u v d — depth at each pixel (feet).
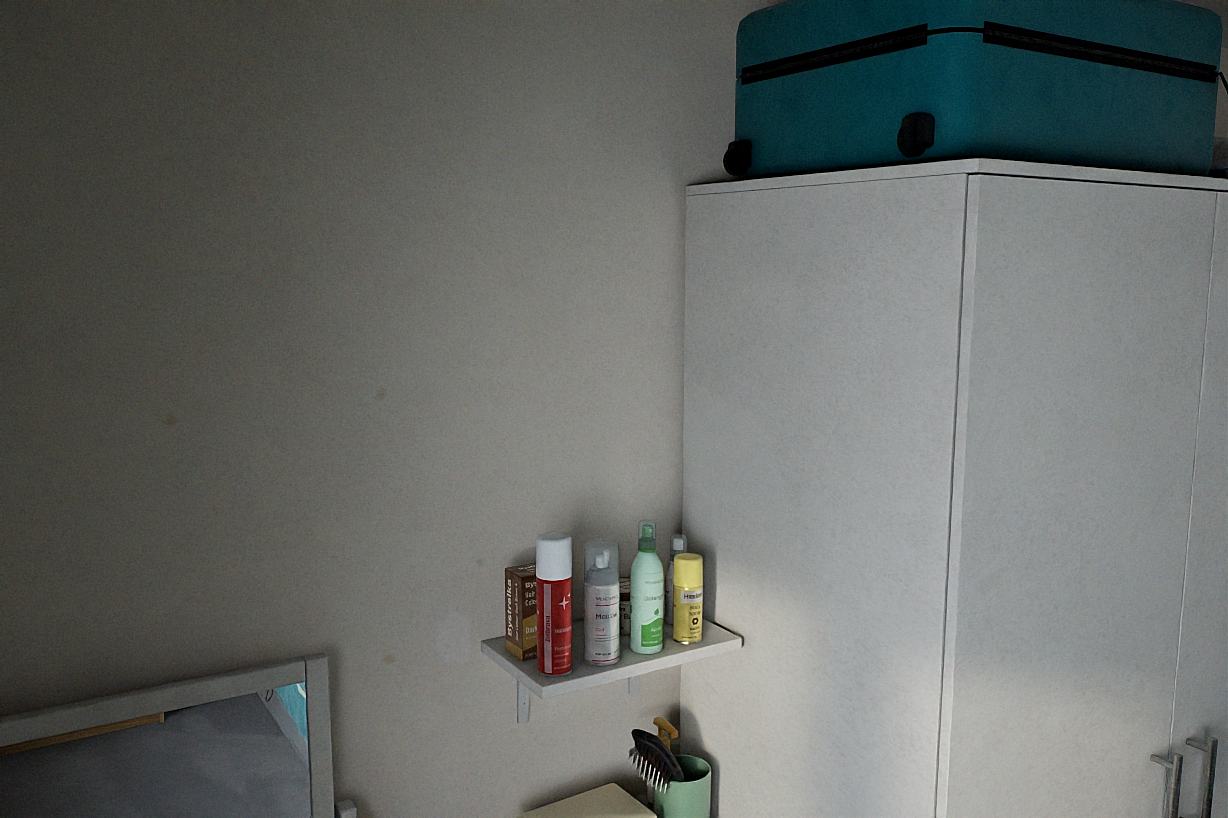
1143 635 4.716
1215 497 4.911
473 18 4.588
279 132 4.202
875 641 4.339
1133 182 4.236
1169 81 4.618
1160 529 4.681
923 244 3.957
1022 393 4.012
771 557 4.884
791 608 4.787
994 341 3.881
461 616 4.930
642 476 5.401
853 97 4.320
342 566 4.578
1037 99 4.141
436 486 4.775
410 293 4.590
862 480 4.332
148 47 3.905
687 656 4.874
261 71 4.135
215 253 4.128
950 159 4.011
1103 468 4.374
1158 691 4.851
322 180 4.320
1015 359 3.962
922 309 3.986
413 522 4.736
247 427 4.281
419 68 4.484
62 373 3.887
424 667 4.858
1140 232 4.305
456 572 4.886
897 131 4.130
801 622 4.735
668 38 5.150
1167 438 4.617
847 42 4.325
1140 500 4.560
